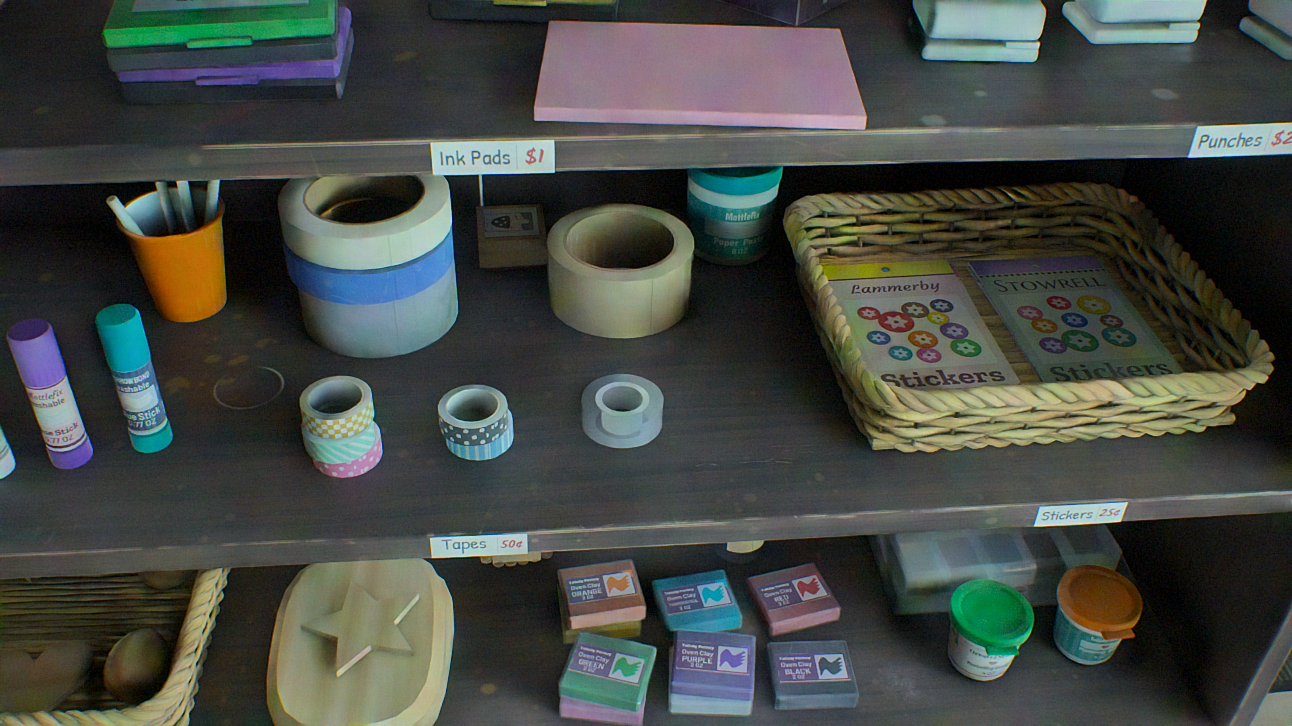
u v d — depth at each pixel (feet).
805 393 2.647
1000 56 2.045
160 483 2.375
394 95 1.898
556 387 2.642
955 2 2.003
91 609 3.136
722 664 2.951
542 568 3.325
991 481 2.440
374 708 2.811
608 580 3.155
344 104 1.869
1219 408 2.530
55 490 2.352
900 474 2.450
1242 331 2.566
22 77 1.919
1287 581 2.665
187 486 2.371
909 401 2.359
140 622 3.113
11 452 2.386
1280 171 2.635
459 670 3.048
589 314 2.762
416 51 2.030
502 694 2.994
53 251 3.015
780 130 1.838
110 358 2.298
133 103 1.845
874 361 2.680
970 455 2.500
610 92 1.872
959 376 2.645
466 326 2.810
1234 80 2.025
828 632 3.174
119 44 1.760
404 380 2.647
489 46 2.054
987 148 1.886
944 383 2.624
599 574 3.171
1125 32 2.116
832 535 2.385
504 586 3.271
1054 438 2.526
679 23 2.152
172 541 2.255
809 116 1.831
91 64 1.962
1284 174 2.622
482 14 2.125
